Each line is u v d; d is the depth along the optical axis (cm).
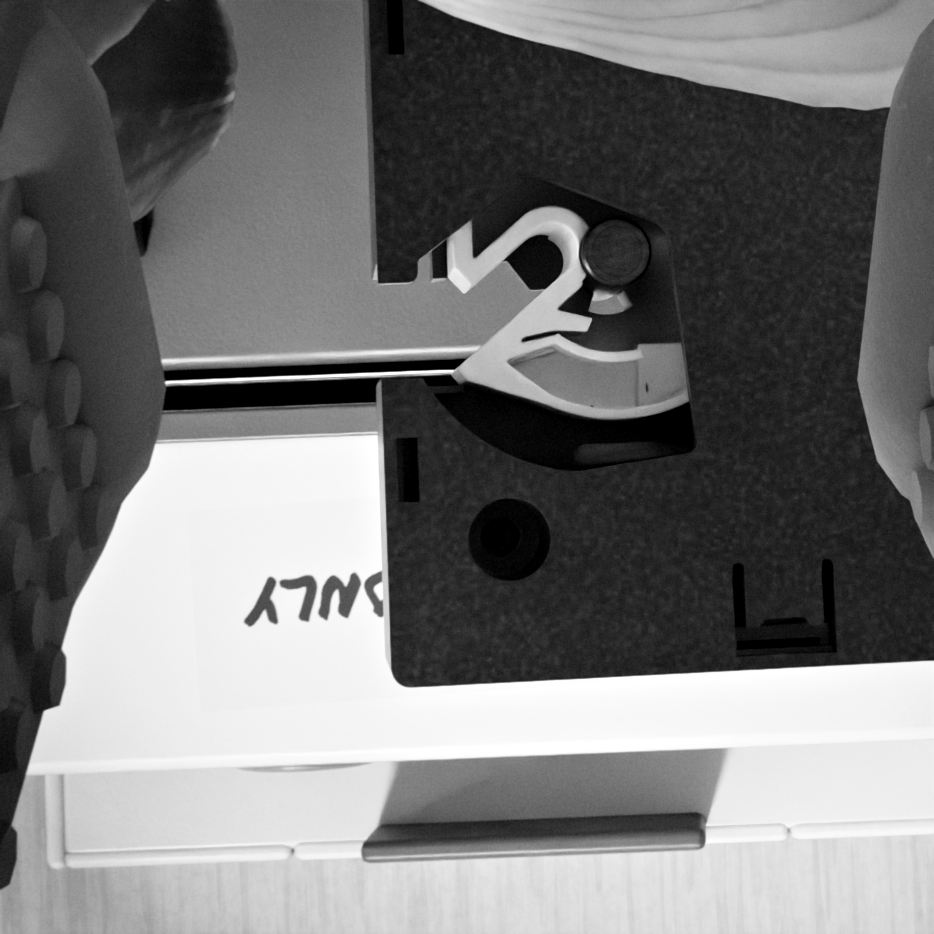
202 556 37.8
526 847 43.7
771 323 26.6
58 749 37.7
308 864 64.4
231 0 38.2
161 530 37.8
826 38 15.2
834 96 15.6
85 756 37.7
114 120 25.3
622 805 45.9
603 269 26.7
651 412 26.9
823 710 37.7
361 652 37.7
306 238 38.0
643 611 26.2
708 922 64.3
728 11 15.4
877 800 45.9
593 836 43.8
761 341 26.5
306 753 37.7
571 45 16.7
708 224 26.5
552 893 64.3
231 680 37.7
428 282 38.0
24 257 9.7
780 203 26.6
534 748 37.7
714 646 26.3
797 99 15.9
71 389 10.5
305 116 38.1
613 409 26.9
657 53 16.3
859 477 26.6
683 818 45.0
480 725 37.7
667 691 37.7
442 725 37.7
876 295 11.0
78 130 10.0
